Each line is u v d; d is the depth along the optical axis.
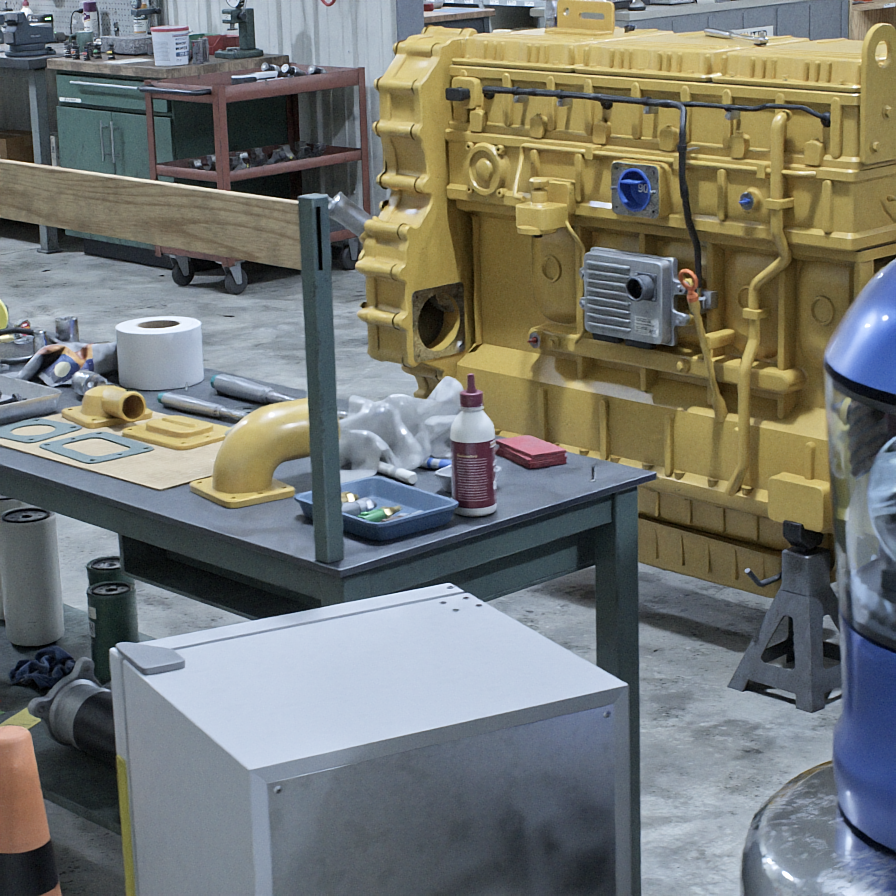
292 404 3.474
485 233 5.564
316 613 2.962
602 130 5.116
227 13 10.066
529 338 5.416
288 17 10.196
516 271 5.512
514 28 14.284
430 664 2.767
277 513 3.356
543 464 3.551
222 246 3.148
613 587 3.528
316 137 10.197
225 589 3.499
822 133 4.701
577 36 5.367
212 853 2.618
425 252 5.530
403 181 5.537
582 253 5.250
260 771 2.477
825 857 2.357
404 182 5.533
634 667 3.581
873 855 2.358
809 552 4.924
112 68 10.021
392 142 5.551
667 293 5.044
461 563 3.289
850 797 2.408
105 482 3.548
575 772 2.672
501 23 14.269
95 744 3.874
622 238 5.217
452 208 5.568
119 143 10.128
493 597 3.435
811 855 2.365
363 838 2.556
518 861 2.662
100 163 10.265
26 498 3.696
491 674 2.727
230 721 2.607
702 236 5.004
